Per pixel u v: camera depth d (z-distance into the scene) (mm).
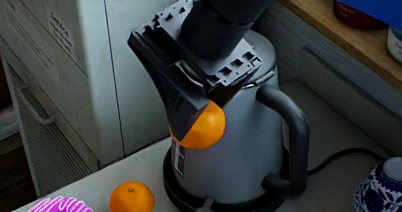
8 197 2030
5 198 2025
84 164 1301
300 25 1146
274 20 1204
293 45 1186
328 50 1109
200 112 709
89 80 1079
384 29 879
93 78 1077
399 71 818
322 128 1100
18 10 1269
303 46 1162
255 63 755
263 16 1228
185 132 744
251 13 656
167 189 992
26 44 1315
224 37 679
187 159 933
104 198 1002
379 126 1055
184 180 958
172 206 990
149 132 1215
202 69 691
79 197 1004
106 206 991
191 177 944
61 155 1441
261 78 847
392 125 1028
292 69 1217
